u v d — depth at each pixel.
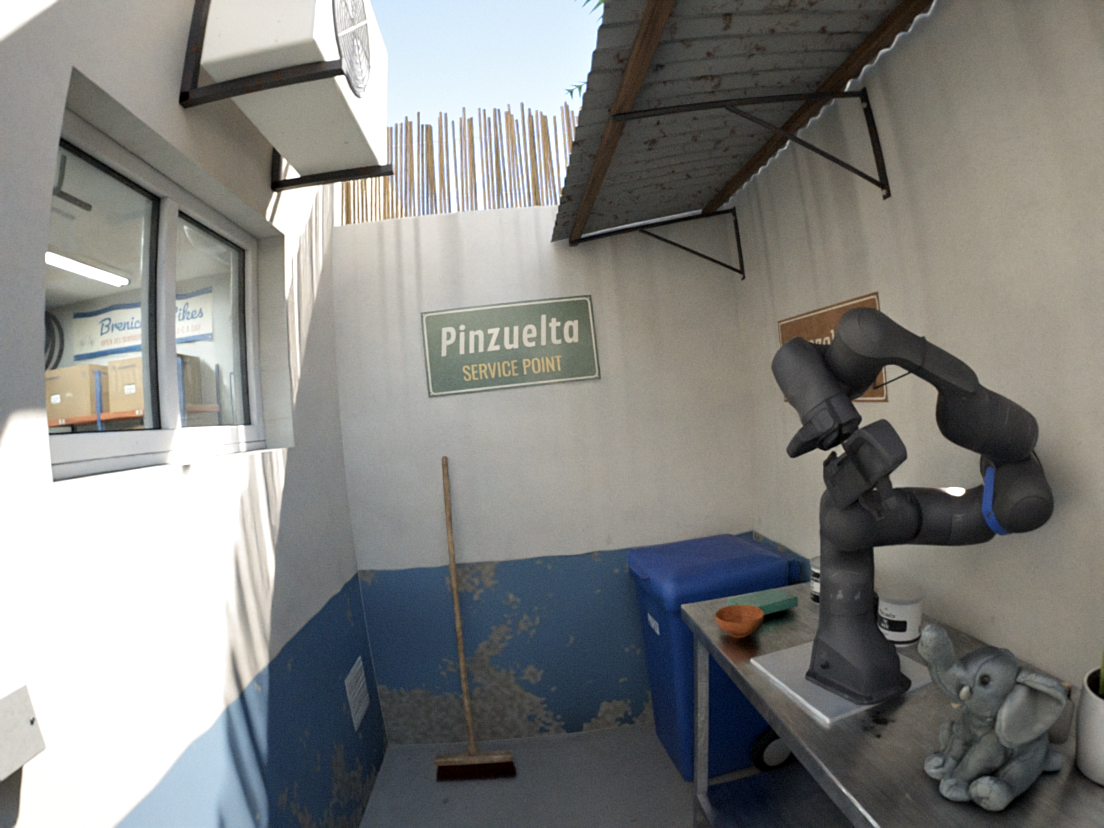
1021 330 0.822
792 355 0.821
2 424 0.526
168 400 1.083
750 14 0.862
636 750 2.007
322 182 1.495
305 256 1.787
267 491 1.385
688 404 2.205
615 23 0.827
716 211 2.098
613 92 1.090
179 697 0.837
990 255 0.874
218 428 1.310
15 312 0.551
